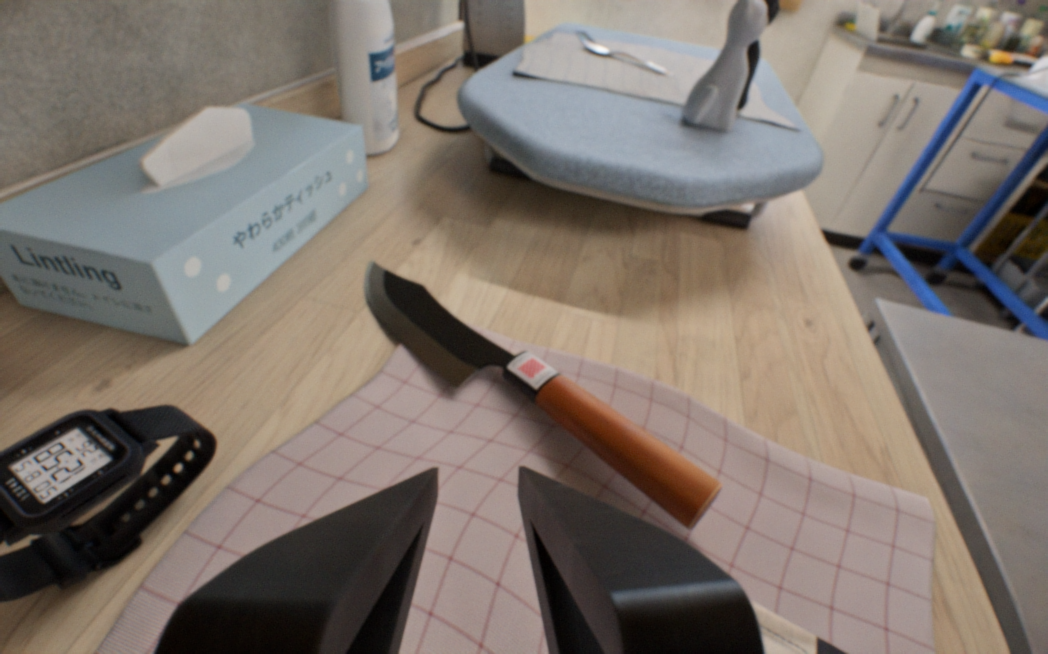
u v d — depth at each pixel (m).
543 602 0.106
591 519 0.094
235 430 0.241
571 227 0.443
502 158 0.549
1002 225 2.150
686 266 0.414
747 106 0.525
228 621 0.059
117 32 0.335
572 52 0.637
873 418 0.300
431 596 0.193
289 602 0.062
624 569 0.073
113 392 0.250
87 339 0.275
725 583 0.068
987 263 2.235
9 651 0.161
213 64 0.416
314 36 0.529
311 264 0.355
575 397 0.253
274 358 0.281
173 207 0.284
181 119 0.399
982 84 1.654
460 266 0.375
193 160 0.320
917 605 0.211
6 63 0.279
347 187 0.417
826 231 2.329
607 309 0.355
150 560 0.192
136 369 0.263
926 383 0.371
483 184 0.491
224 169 0.328
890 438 0.289
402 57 0.693
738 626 0.064
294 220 0.352
